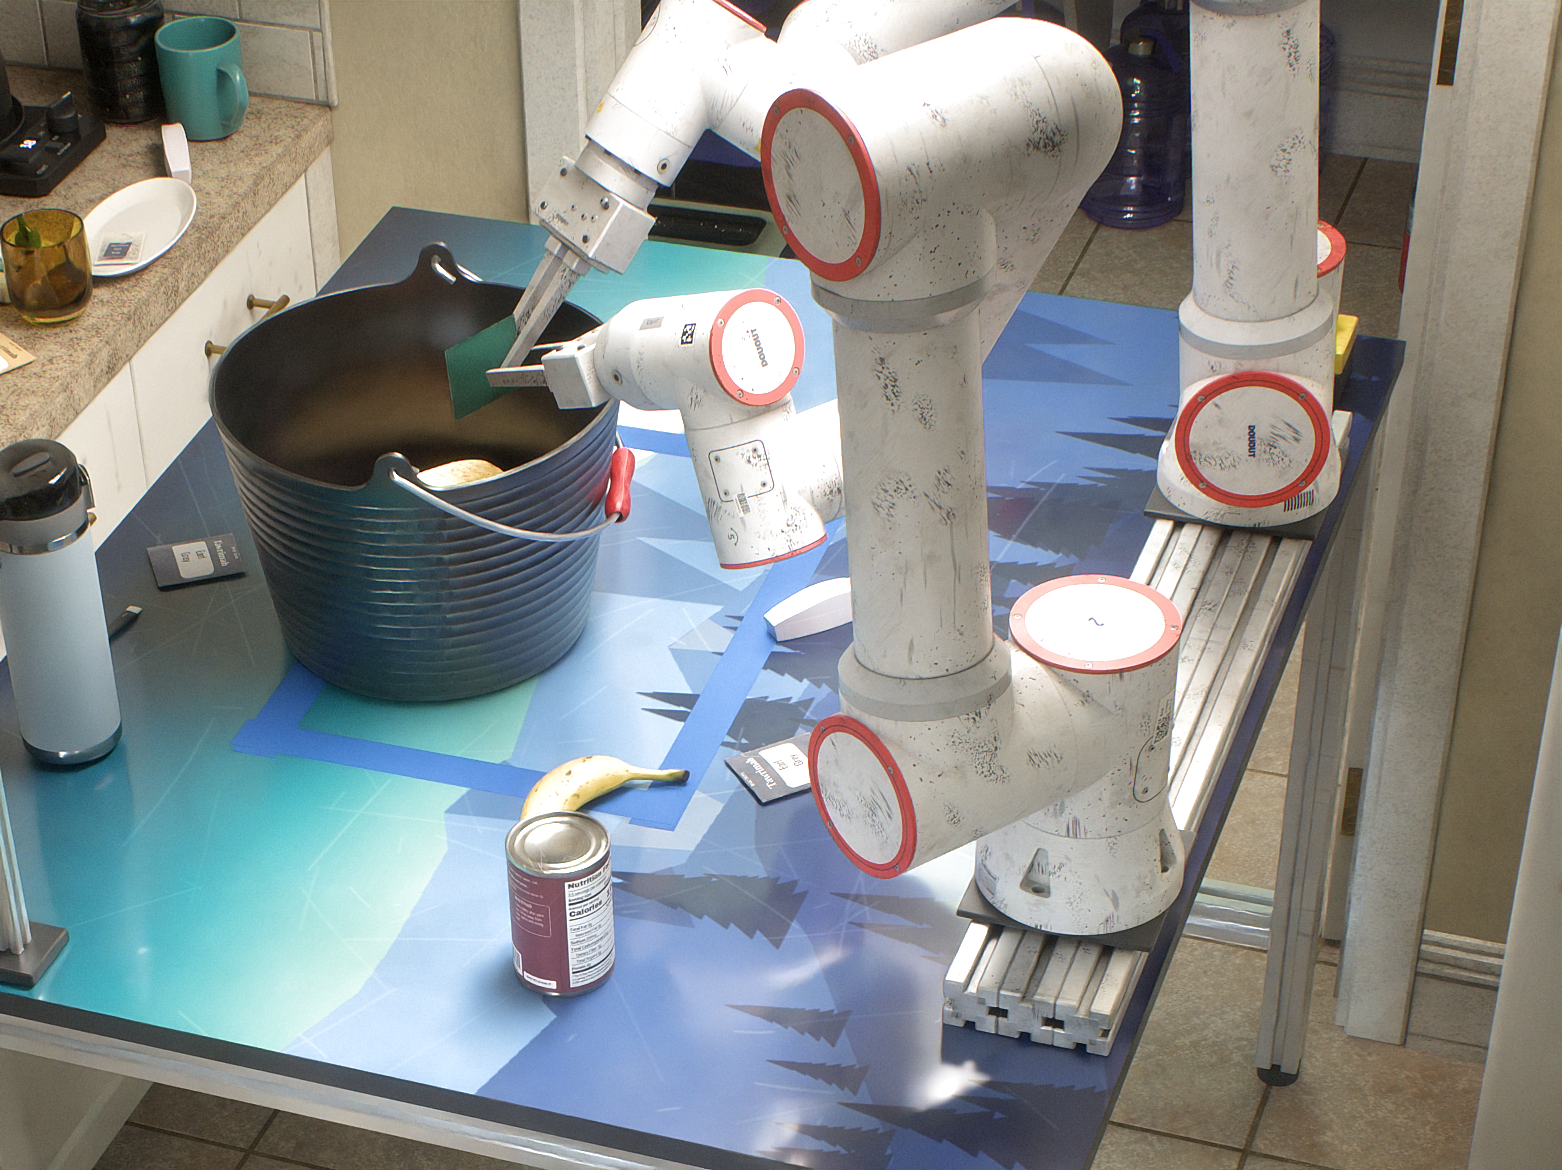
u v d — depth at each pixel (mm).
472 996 2502
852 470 2197
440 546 2647
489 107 3412
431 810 2676
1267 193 2522
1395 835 3529
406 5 3375
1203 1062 3697
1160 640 2338
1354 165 5218
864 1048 2435
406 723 2765
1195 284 2614
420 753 2733
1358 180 5182
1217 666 2694
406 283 2852
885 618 2240
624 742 2729
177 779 2725
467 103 3418
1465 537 3287
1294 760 3395
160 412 3282
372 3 3388
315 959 2545
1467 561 3302
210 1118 3718
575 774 2647
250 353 2802
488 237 3379
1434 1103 3628
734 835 2630
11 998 2538
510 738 2742
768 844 2619
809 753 2357
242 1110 3725
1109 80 2119
